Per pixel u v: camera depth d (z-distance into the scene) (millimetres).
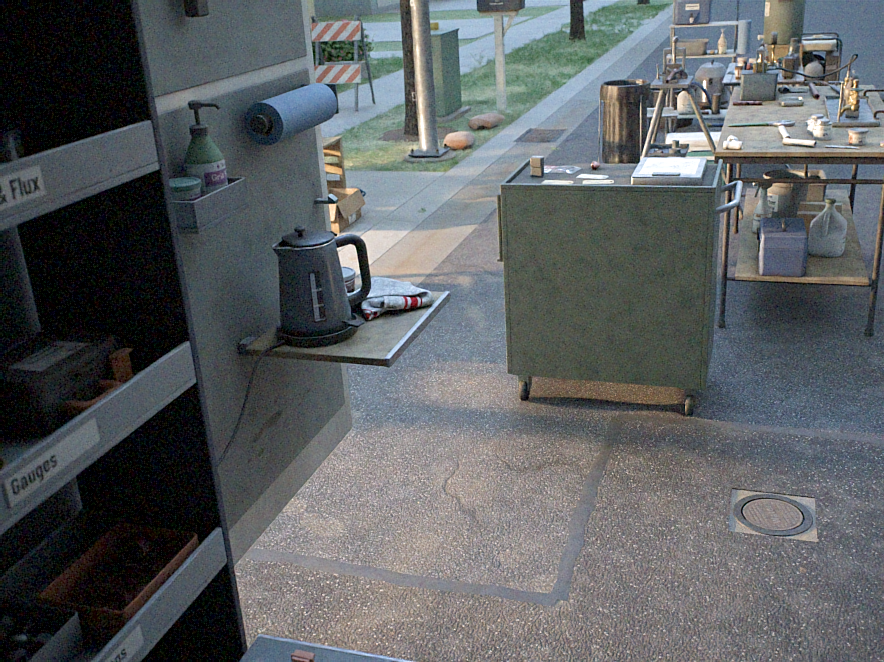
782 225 4381
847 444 3458
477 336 4614
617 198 3468
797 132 4401
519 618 2677
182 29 1806
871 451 3403
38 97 1198
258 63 2080
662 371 3665
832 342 4299
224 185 1821
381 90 12772
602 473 3370
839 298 4793
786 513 3080
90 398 1205
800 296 4851
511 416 3815
